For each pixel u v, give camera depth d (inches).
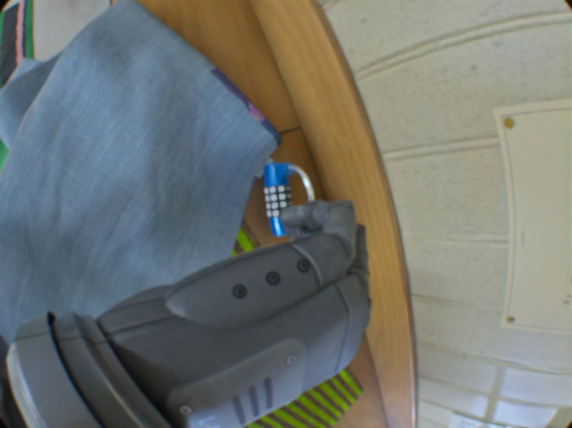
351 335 3.17
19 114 3.88
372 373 14.45
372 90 8.21
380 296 11.46
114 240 6.27
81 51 4.38
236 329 2.31
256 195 9.69
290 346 2.45
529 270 5.72
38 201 4.66
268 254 2.72
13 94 3.56
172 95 6.53
